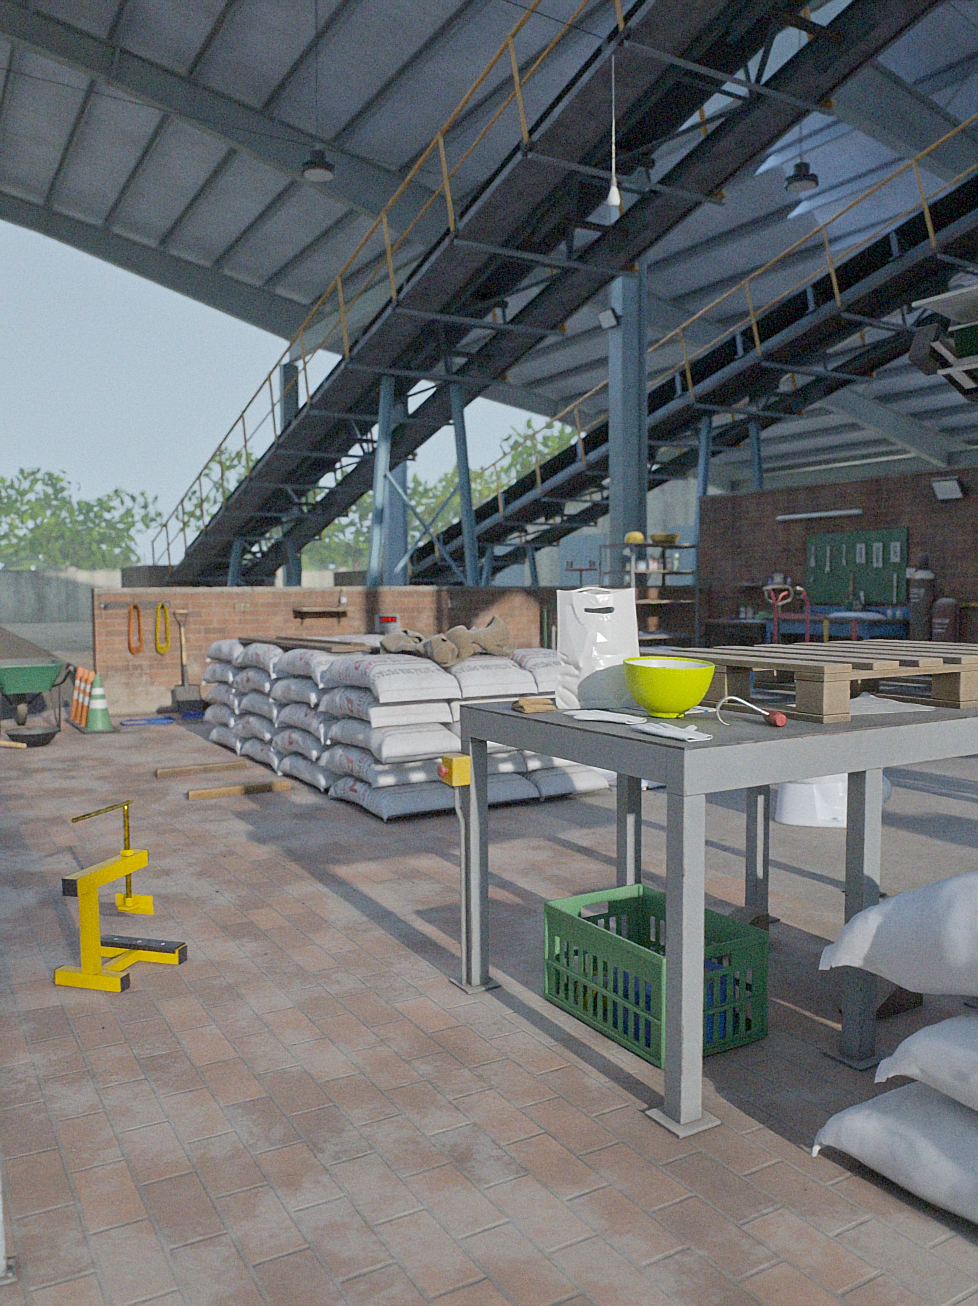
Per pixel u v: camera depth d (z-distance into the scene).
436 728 5.438
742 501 13.060
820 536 11.936
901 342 12.920
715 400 14.102
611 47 7.206
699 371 14.752
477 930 3.039
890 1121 1.974
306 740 6.223
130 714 9.995
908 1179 1.913
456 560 21.000
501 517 18.225
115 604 9.864
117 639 9.898
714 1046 2.588
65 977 3.067
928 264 10.925
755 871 3.615
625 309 13.389
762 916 3.368
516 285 11.030
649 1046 2.598
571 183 8.643
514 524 18.310
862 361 13.121
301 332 12.726
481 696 5.673
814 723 2.543
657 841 4.818
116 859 3.188
